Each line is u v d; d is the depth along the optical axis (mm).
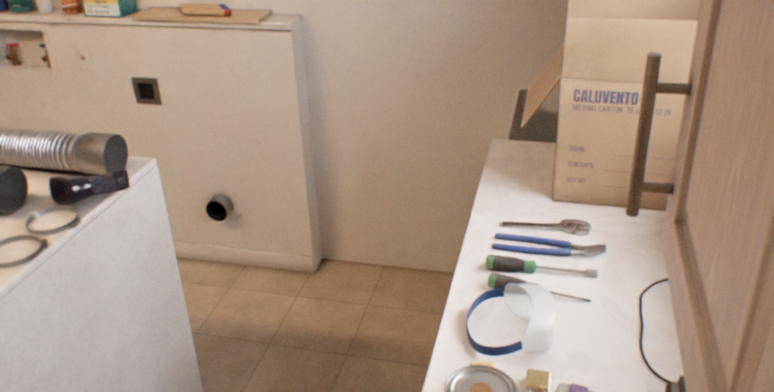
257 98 2825
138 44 2846
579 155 1708
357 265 3185
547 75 1812
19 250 1539
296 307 2936
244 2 2771
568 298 1436
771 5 391
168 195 3161
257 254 3174
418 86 2752
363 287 3039
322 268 3176
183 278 3152
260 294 3025
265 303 2969
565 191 1760
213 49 2773
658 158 1660
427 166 2901
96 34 2874
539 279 1497
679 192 631
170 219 3222
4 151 1858
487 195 1821
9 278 1447
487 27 2582
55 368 1591
